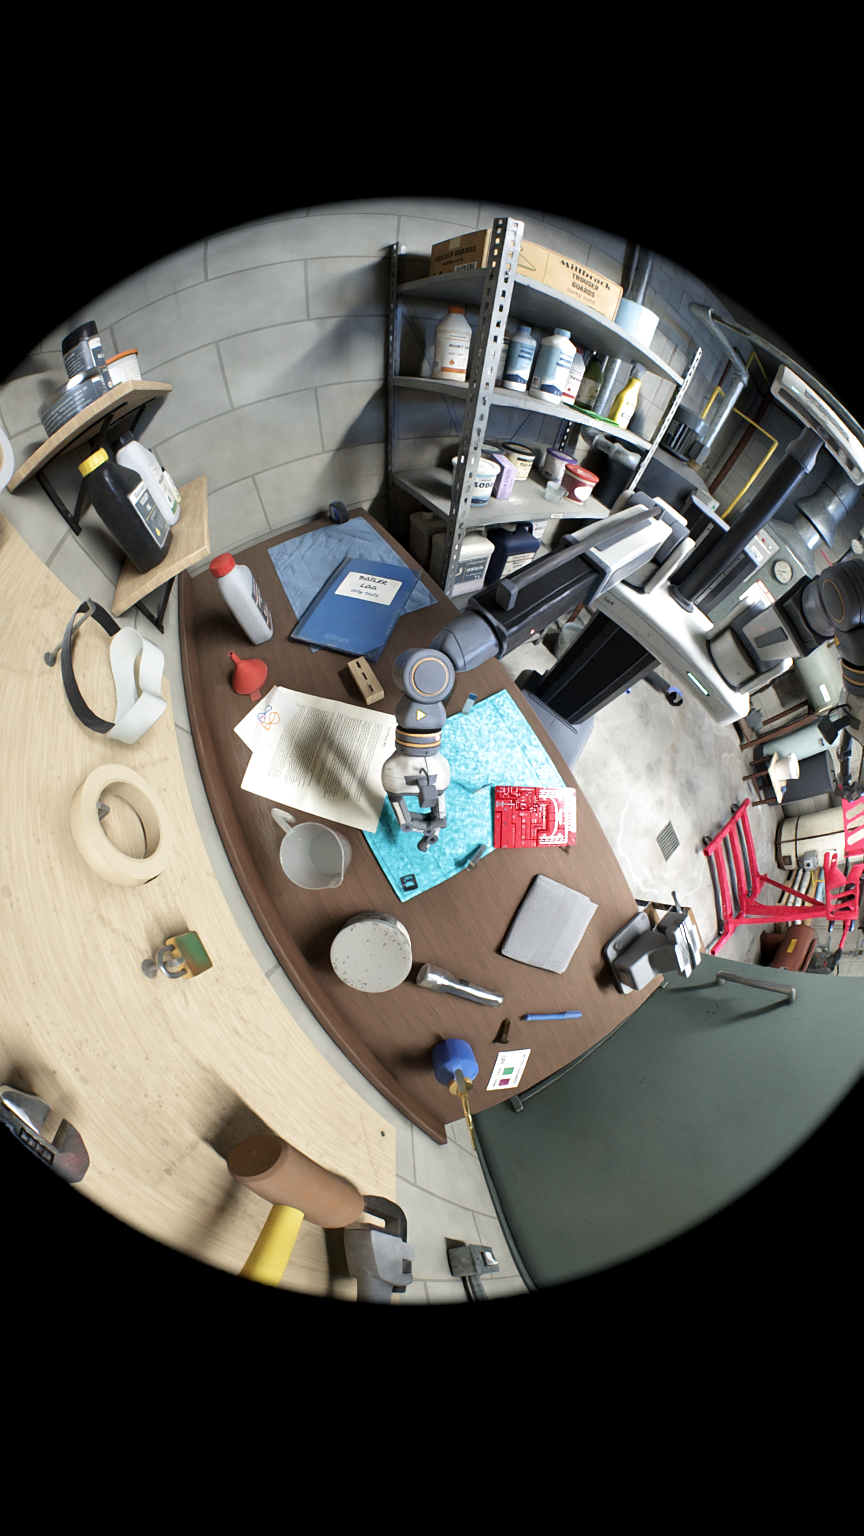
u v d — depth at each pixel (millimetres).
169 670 456
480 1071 354
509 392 337
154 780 289
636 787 1479
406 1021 394
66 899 98
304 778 517
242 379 238
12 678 86
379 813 503
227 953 258
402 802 387
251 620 524
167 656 460
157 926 183
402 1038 381
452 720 560
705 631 454
